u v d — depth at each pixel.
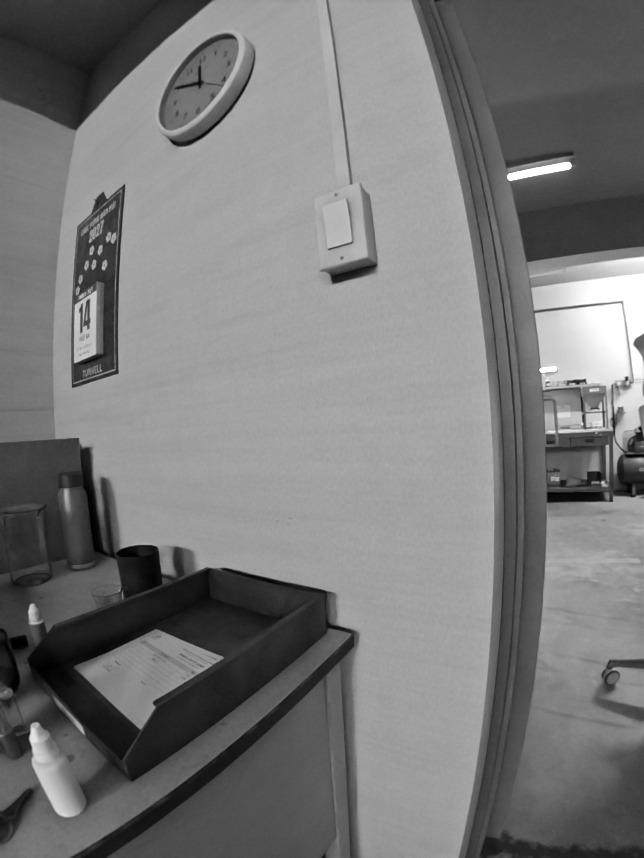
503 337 0.552
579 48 1.048
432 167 0.473
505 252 0.616
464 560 0.474
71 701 0.350
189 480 0.757
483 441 0.460
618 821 0.526
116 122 0.962
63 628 0.438
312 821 0.441
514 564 0.549
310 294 0.588
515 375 0.545
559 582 2.028
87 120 1.100
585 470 4.189
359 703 0.563
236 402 0.678
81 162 1.090
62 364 1.104
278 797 0.386
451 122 0.506
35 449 0.845
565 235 2.468
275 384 0.630
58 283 1.137
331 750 0.495
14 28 0.786
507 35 1.074
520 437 0.544
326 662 0.468
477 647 0.462
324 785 0.477
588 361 4.130
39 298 1.104
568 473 4.305
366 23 0.504
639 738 0.774
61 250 1.135
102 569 0.822
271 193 0.625
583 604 1.712
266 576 0.657
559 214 2.474
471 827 0.545
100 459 0.967
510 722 0.614
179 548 0.789
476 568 0.465
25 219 1.036
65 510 0.803
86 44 0.992
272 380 0.633
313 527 0.600
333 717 0.502
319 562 0.596
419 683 0.507
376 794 0.546
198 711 0.330
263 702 0.384
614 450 3.991
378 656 0.543
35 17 0.779
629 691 0.999
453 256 0.468
